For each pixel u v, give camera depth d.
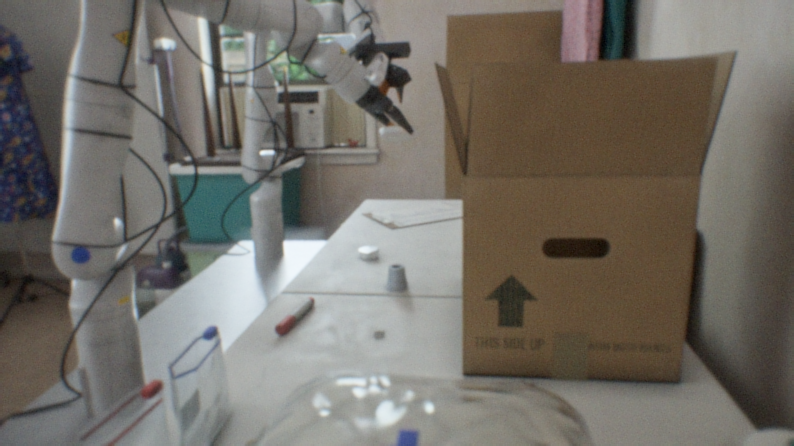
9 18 2.871
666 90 0.620
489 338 0.755
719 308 0.966
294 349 0.869
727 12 0.942
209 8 0.851
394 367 0.805
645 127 0.644
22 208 2.657
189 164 2.580
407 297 1.068
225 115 3.083
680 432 0.640
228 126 3.094
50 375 2.234
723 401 0.698
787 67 0.759
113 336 0.841
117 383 0.856
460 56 2.087
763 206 0.821
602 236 0.700
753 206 0.850
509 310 0.741
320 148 2.985
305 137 2.904
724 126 0.951
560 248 1.121
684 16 1.136
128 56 0.749
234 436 0.655
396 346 0.869
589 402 0.704
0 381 2.198
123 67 0.750
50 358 2.378
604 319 0.727
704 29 1.036
